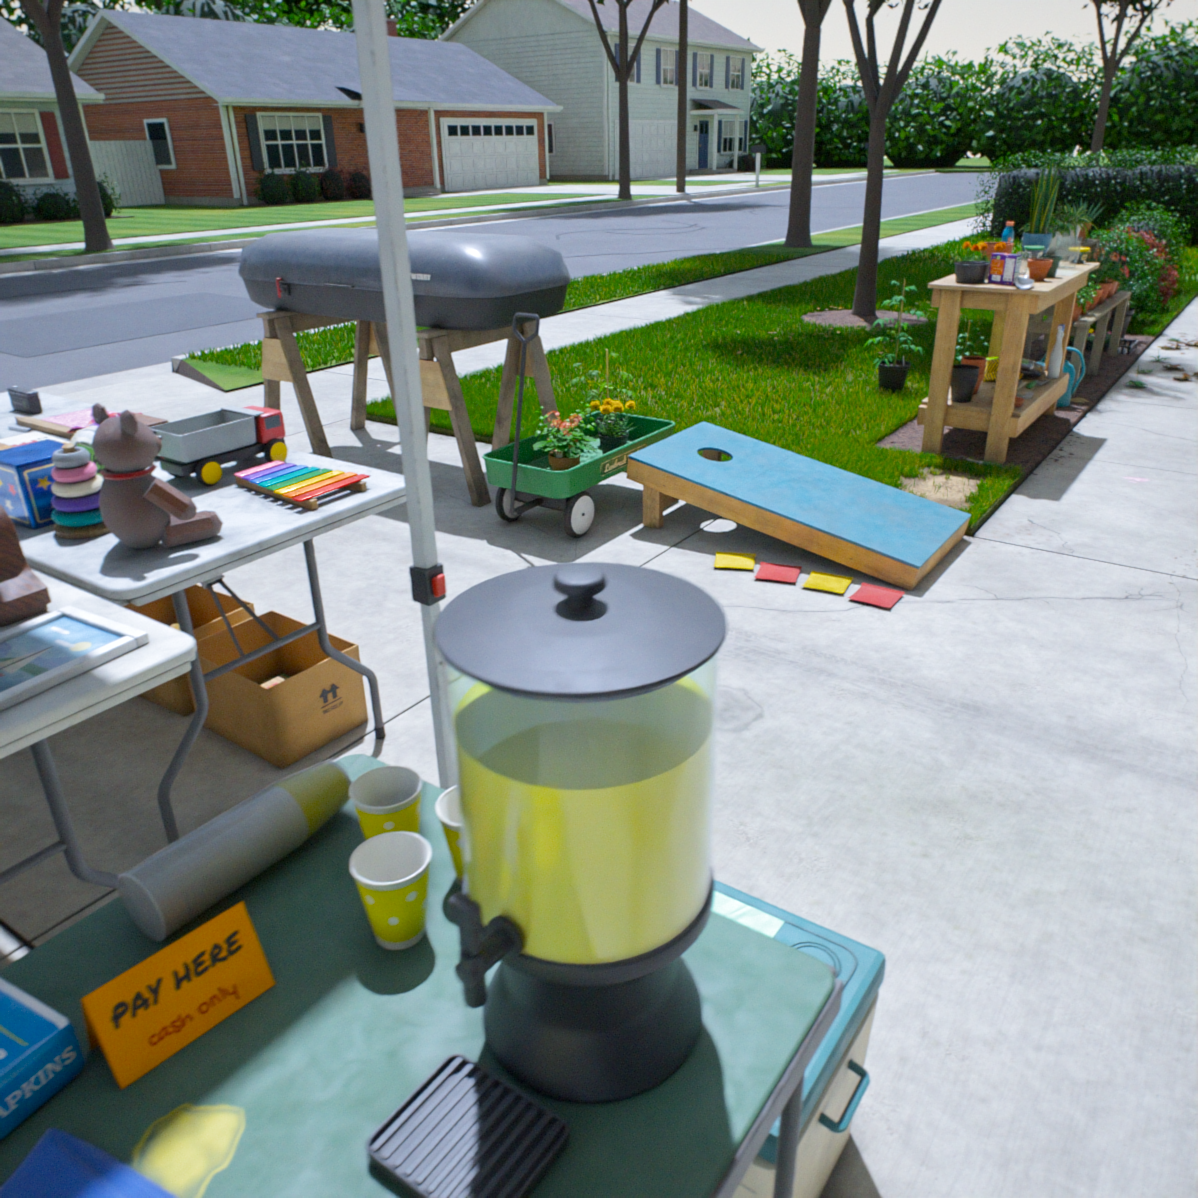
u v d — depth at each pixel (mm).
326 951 973
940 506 3838
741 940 977
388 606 3372
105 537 1962
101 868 2164
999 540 3820
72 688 1411
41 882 2126
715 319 8312
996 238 14511
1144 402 5730
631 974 747
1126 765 2447
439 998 917
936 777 2415
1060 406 5539
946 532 3629
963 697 2757
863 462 4616
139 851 2215
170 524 1875
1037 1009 1770
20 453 2022
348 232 4549
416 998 918
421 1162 751
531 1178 737
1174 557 3636
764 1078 833
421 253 4048
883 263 11774
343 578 3599
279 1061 857
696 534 3937
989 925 1960
